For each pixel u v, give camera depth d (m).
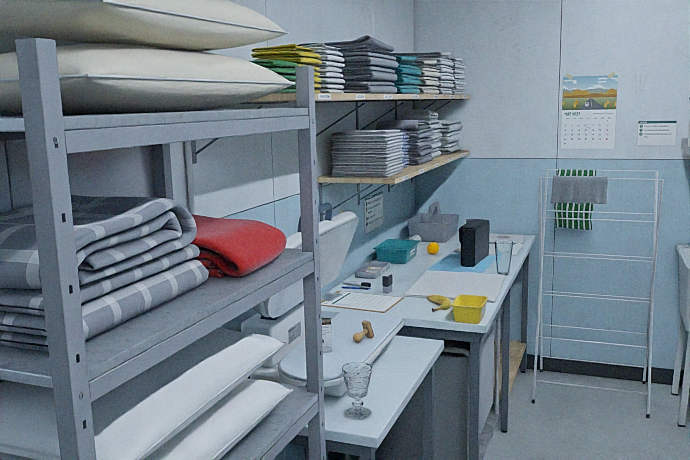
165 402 1.226
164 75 1.165
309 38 2.793
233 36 1.381
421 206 4.437
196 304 1.290
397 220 4.090
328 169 3.045
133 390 1.235
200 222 1.692
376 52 2.580
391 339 2.588
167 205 1.293
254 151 2.401
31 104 0.880
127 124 1.036
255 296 1.440
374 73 2.491
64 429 0.964
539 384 4.129
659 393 3.962
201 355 1.408
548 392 4.014
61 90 1.043
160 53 1.203
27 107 0.883
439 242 4.040
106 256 1.131
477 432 2.659
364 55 2.464
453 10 4.143
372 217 3.636
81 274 1.086
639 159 3.927
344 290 3.058
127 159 1.769
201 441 1.350
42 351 1.058
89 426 0.981
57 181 0.904
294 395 1.779
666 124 3.833
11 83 1.071
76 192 1.603
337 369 2.036
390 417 1.949
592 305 4.160
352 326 2.424
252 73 1.435
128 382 1.255
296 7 2.667
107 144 0.994
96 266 1.096
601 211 4.044
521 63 4.057
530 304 4.296
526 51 4.034
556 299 4.232
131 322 1.191
